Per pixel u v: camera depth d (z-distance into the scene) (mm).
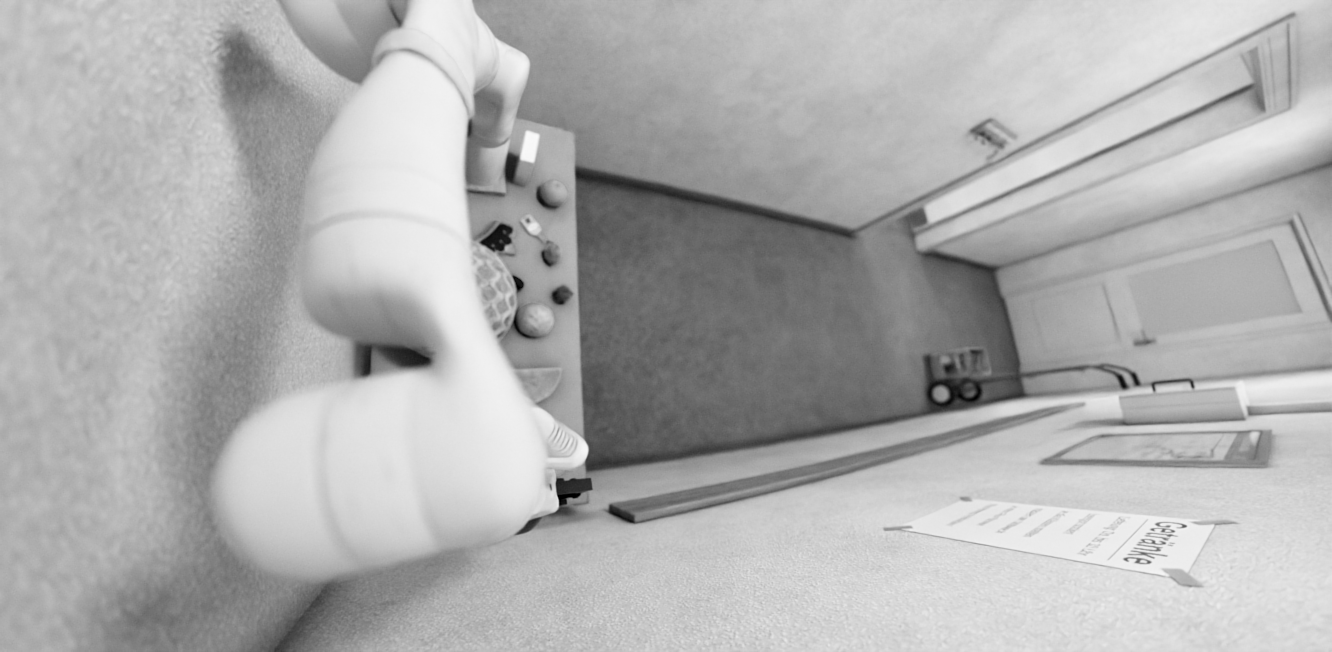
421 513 121
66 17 140
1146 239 3143
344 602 445
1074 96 1638
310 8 218
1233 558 334
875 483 893
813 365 2476
